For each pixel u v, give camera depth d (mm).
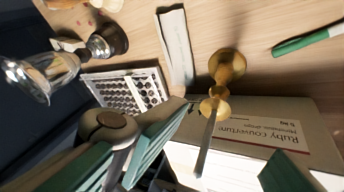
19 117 1404
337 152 214
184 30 321
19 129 1400
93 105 1826
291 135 252
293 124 267
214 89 261
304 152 225
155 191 1741
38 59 259
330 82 282
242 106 339
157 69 423
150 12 343
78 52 331
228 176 299
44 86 253
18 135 1393
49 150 1415
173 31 334
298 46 255
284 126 269
